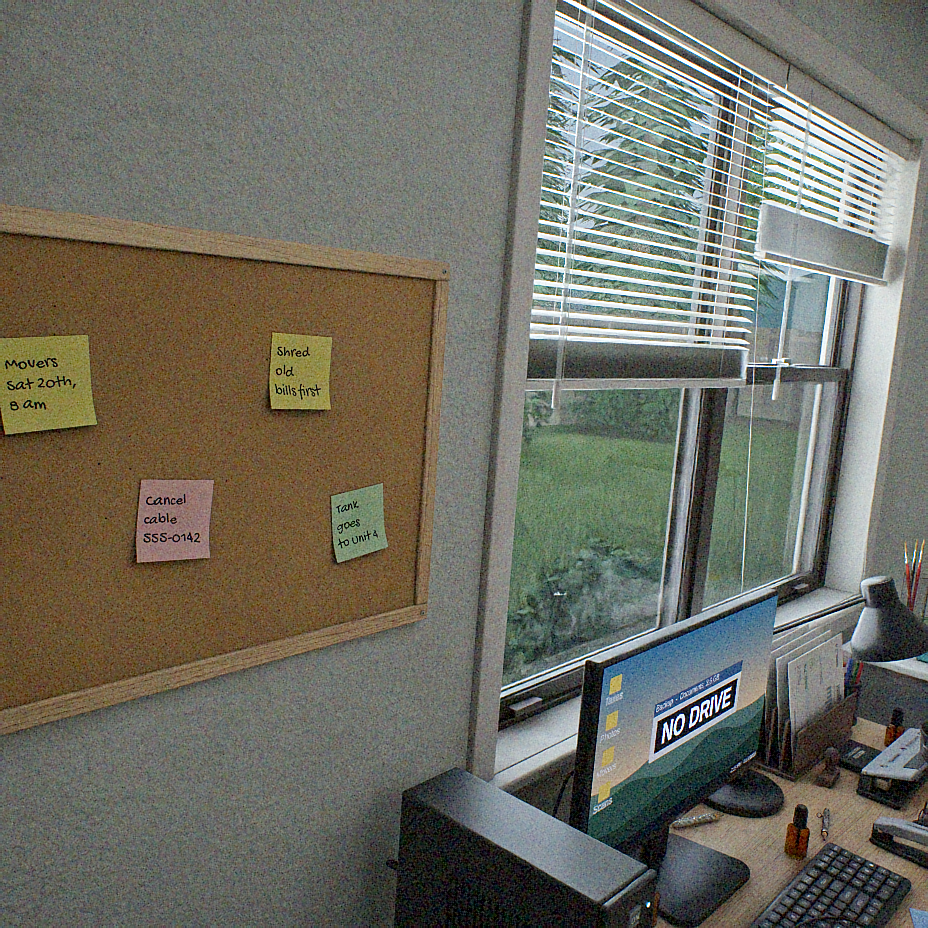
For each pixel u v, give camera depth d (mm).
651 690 1238
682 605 1878
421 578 1111
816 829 1554
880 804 1654
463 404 1140
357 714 1089
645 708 1234
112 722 849
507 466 1203
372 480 1031
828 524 2423
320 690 1038
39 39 705
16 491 738
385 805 1153
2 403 718
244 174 859
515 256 1146
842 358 2367
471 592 1212
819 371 2223
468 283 1112
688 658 1307
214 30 813
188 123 809
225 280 850
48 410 744
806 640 1904
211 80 819
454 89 1042
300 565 973
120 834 874
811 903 1309
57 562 774
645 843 1393
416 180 1022
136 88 769
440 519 1143
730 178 1767
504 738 1431
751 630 1460
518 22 1103
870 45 1909
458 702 1229
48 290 732
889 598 1499
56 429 755
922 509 2762
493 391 1179
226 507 892
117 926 887
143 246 781
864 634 1509
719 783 1465
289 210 903
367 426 1012
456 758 1246
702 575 1924
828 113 1850
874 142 2122
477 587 1220
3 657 752
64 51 721
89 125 745
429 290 1049
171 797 911
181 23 789
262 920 1028
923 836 1458
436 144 1035
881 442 2344
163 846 913
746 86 1731
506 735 1442
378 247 996
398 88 981
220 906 980
